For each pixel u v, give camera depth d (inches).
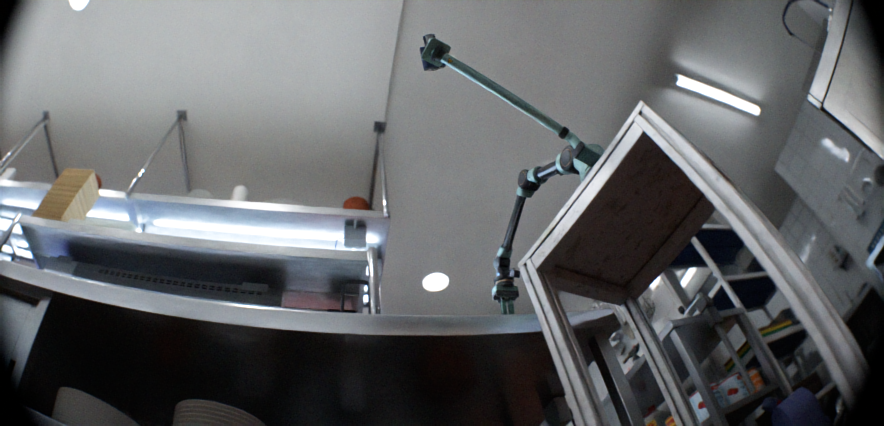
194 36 75.73
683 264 97.87
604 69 97.95
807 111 115.25
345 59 86.09
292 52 82.96
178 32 74.17
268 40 80.30
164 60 76.91
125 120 82.35
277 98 88.37
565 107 103.00
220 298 48.35
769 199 146.24
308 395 38.53
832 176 103.32
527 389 43.94
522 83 97.64
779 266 16.10
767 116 118.63
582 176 41.15
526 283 35.07
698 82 106.60
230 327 30.99
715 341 68.76
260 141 93.65
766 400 40.74
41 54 64.25
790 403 35.70
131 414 40.39
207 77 81.90
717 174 21.31
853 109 25.57
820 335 12.34
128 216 62.86
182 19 72.75
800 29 97.84
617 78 99.86
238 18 75.97
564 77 98.04
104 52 71.02
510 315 38.04
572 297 136.17
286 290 53.46
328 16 79.88
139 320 29.38
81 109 76.89
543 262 34.38
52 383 24.81
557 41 92.27
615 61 96.94
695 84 105.00
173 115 85.03
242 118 89.42
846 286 113.36
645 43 94.68
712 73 105.73
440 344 35.65
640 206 34.66
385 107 94.20
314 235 73.92
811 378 53.28
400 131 100.51
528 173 53.78
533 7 86.75
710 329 64.38
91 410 21.73
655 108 110.66
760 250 17.30
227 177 97.48
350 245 71.65
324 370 35.96
